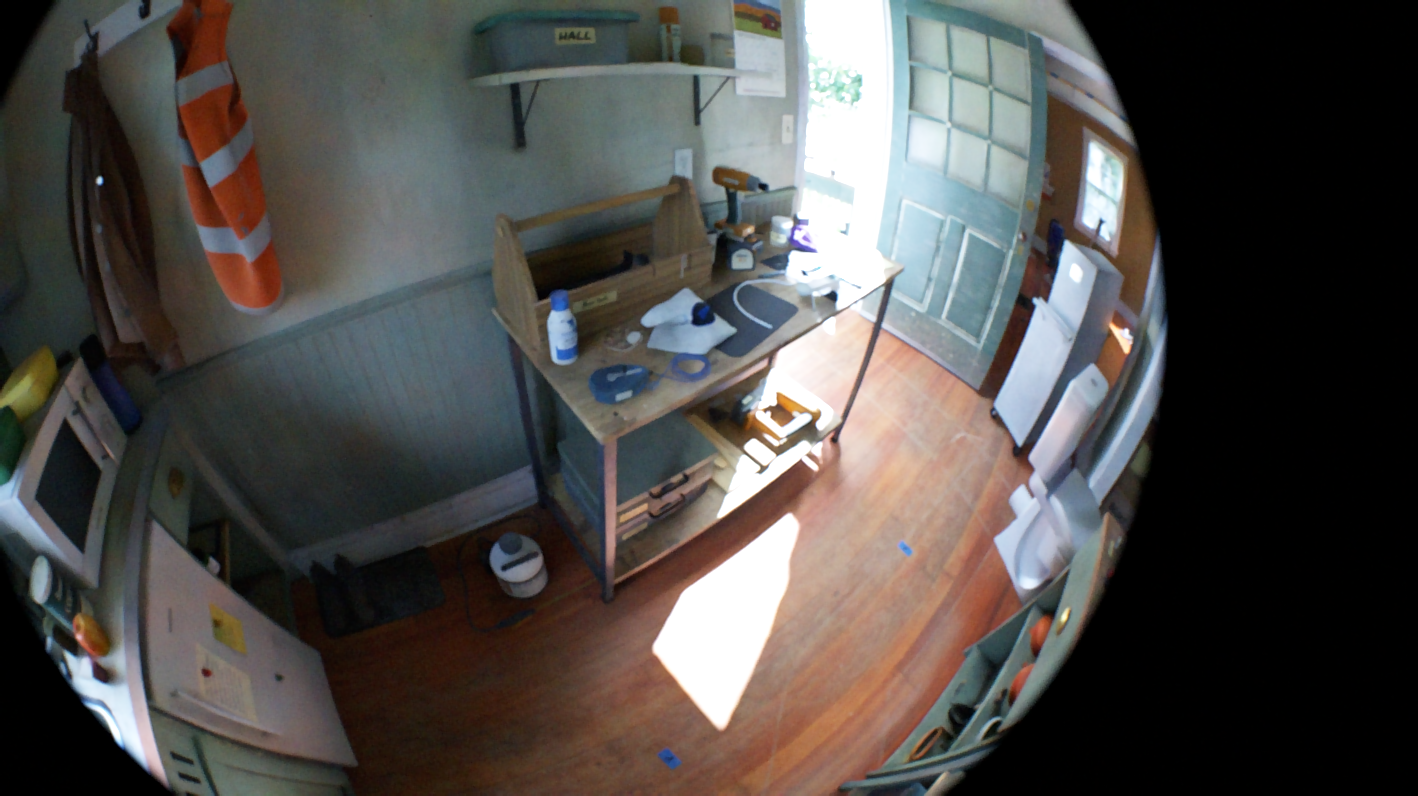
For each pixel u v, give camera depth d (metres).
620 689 0.949
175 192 0.629
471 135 0.917
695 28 1.014
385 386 1.105
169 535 0.581
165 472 0.694
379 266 0.959
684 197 1.066
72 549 0.271
